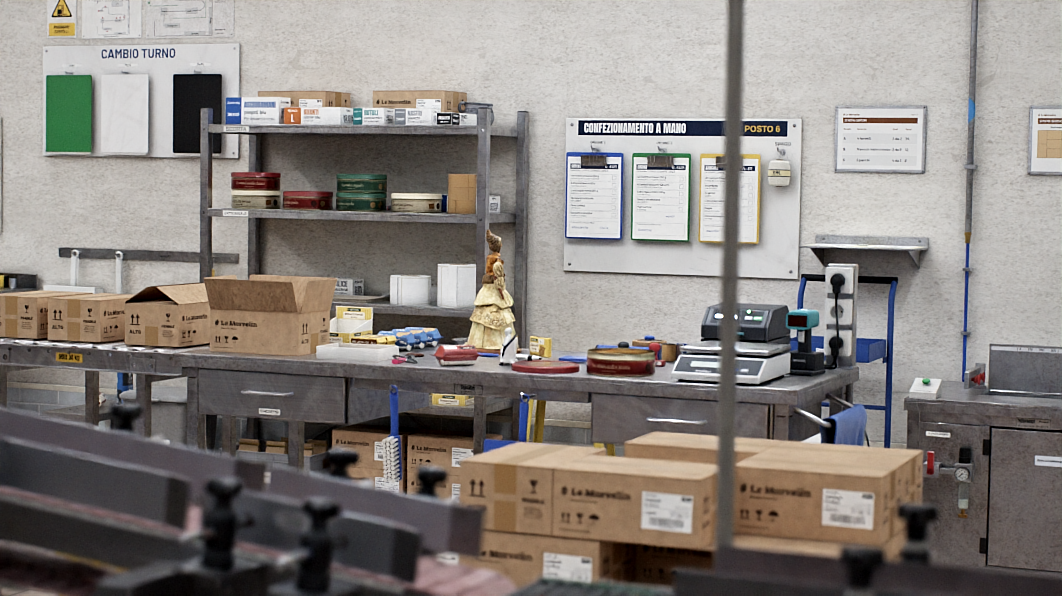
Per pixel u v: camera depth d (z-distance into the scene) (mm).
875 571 2222
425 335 5877
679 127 6892
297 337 5568
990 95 6469
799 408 4976
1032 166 6418
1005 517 5883
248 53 7596
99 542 2449
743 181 6772
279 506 2346
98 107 7874
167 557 2409
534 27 7110
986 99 6475
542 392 5197
